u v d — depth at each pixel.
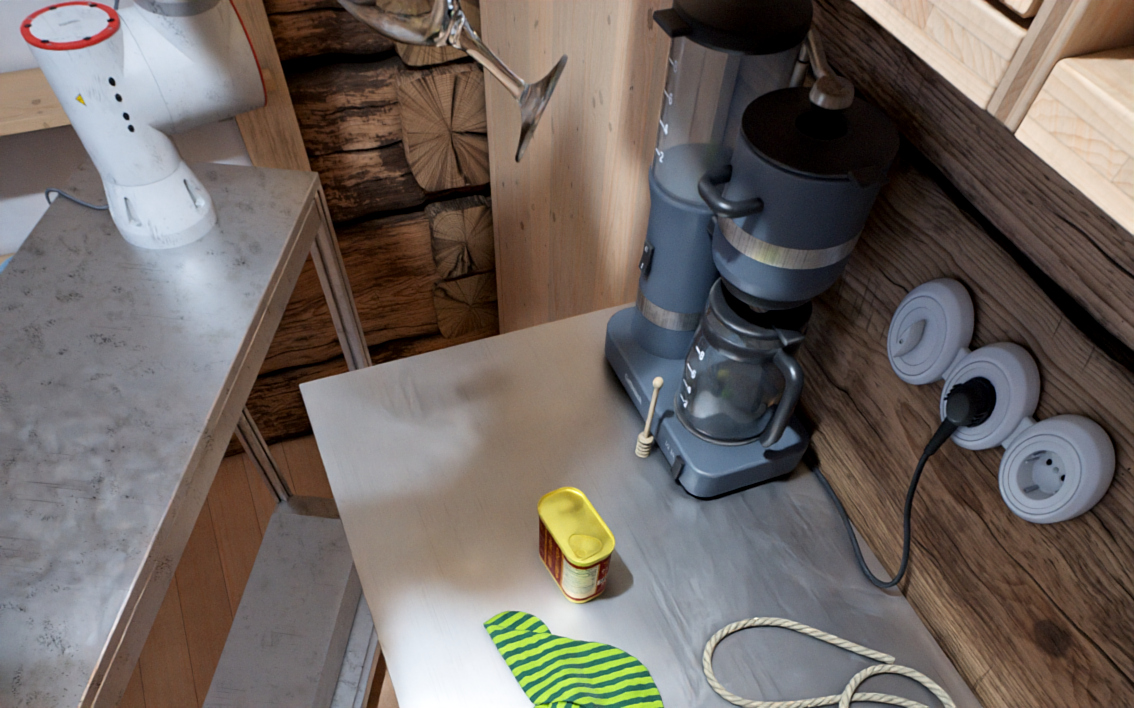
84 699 0.621
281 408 1.876
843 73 0.578
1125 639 0.505
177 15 0.738
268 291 0.877
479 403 0.818
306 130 1.343
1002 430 0.523
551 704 0.629
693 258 0.679
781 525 0.748
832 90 0.473
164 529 0.712
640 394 0.784
